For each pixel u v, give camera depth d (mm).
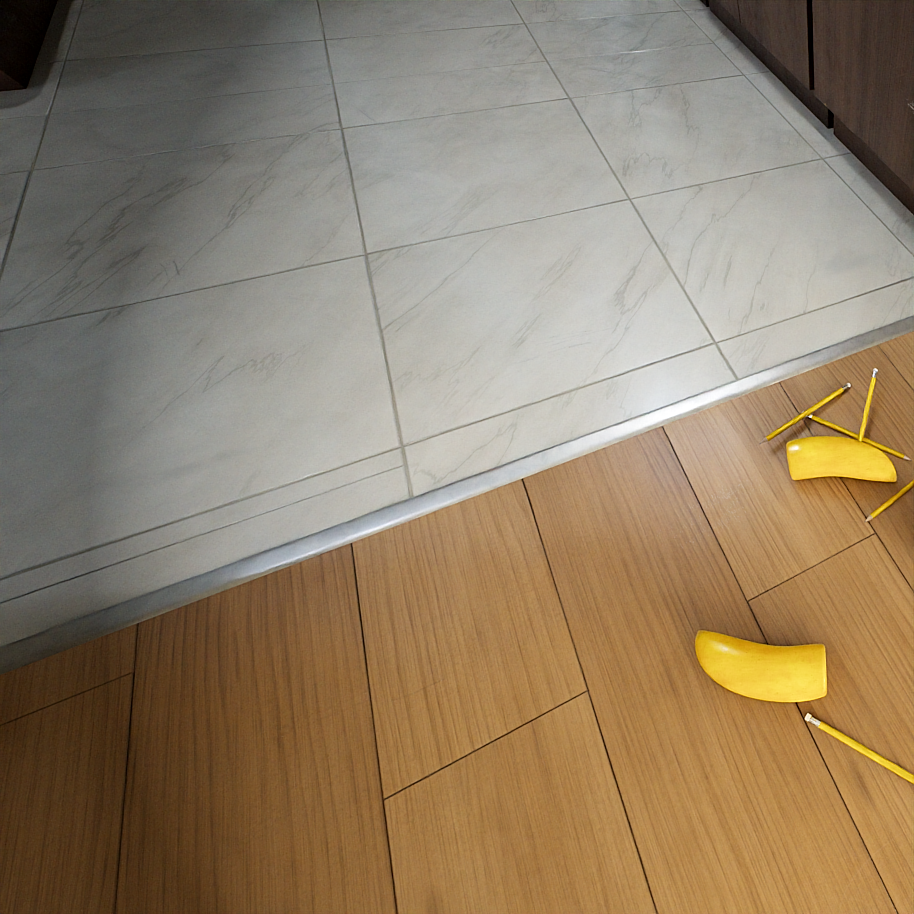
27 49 808
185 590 433
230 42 905
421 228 705
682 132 910
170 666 406
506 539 489
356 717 401
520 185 779
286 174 734
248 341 576
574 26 1086
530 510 507
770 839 389
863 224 821
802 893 374
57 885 336
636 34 1098
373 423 539
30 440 490
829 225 810
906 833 400
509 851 369
